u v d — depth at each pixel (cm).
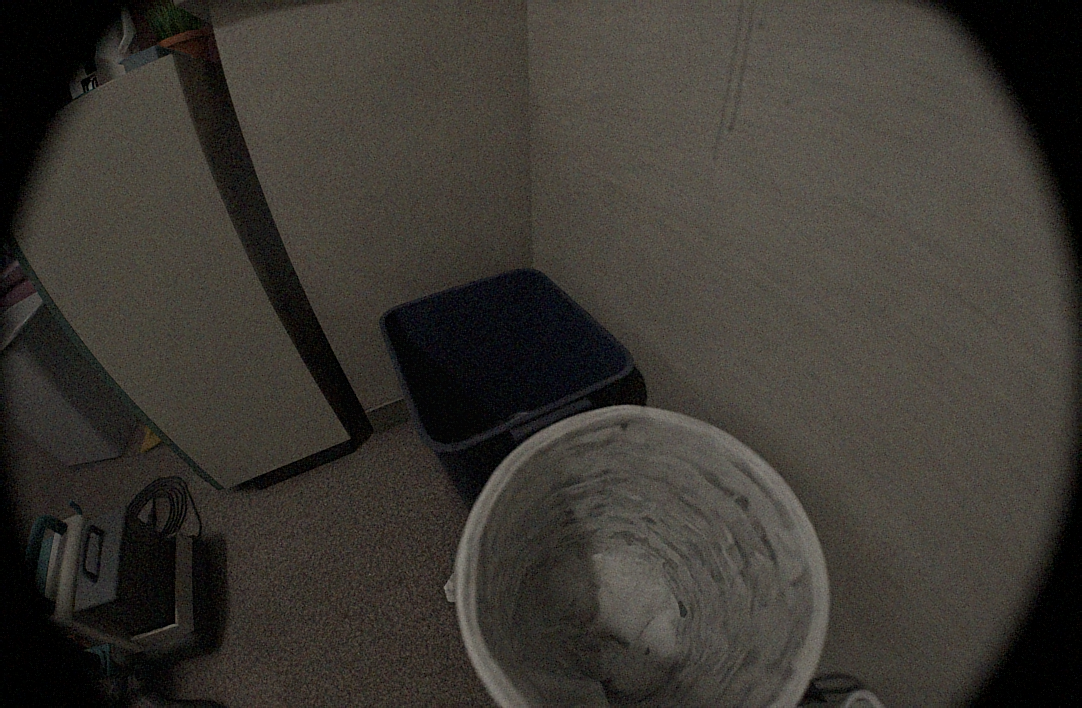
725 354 41.5
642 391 60.4
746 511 38.0
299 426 70.4
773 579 32.7
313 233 53.6
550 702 34.0
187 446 57.9
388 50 42.0
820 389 31.5
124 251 35.2
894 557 27.1
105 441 72.1
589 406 45.3
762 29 22.2
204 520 67.6
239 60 32.9
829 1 16.6
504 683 22.4
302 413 68.9
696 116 32.2
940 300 19.3
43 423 58.5
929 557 23.5
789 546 31.1
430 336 66.0
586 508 54.2
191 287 44.1
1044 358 13.0
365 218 56.6
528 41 49.6
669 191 39.8
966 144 13.8
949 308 18.8
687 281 42.9
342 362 71.4
